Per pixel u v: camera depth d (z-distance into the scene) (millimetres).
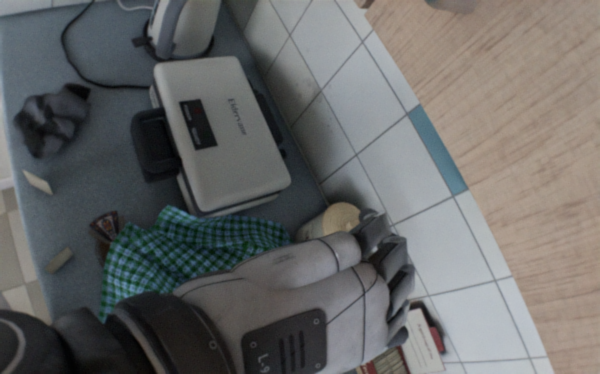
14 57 588
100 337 98
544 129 129
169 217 607
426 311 645
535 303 148
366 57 602
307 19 692
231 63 697
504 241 156
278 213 736
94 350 91
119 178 611
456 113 160
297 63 756
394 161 618
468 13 140
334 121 714
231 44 869
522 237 148
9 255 1113
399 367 643
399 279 206
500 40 133
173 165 578
